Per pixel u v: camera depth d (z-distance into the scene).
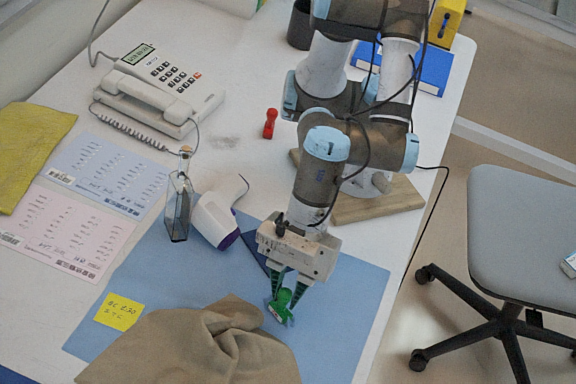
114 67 1.544
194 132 1.515
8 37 1.377
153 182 1.388
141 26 1.760
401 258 1.372
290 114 1.350
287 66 1.753
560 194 2.058
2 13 1.263
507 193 2.009
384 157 1.147
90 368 1.079
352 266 1.333
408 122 1.163
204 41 1.763
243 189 1.383
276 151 1.522
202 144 1.494
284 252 1.081
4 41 1.369
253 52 1.769
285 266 1.179
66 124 1.452
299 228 1.106
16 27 1.390
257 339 1.123
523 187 2.043
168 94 1.492
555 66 3.570
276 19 1.900
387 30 1.166
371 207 1.433
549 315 2.357
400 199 1.466
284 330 1.202
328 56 1.241
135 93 1.482
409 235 1.420
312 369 1.158
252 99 1.633
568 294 1.783
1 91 1.425
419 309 2.274
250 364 1.127
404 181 1.508
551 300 1.777
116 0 1.763
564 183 2.889
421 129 1.677
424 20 1.159
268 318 1.214
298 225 1.105
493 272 1.789
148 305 1.183
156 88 1.499
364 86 1.349
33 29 1.453
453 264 2.443
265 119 1.591
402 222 1.443
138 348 1.121
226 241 1.270
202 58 1.711
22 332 1.100
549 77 3.477
